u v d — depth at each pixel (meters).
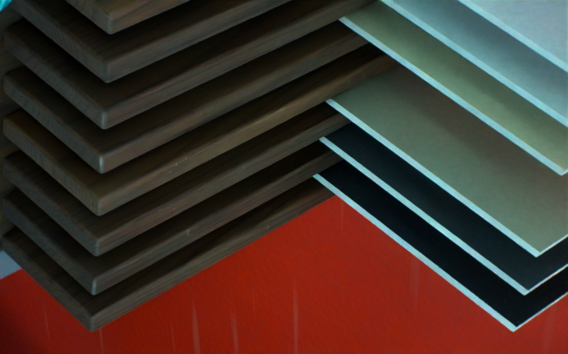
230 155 0.689
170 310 1.084
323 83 0.699
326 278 0.939
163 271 0.694
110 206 0.633
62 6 0.606
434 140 0.701
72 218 0.649
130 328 1.134
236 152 0.691
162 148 0.653
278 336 1.000
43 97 0.634
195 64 0.625
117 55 0.587
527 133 0.642
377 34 0.680
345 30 0.693
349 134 0.732
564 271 0.714
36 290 1.218
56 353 1.235
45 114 0.630
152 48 0.596
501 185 0.684
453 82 0.661
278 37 0.651
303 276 0.955
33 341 1.256
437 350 0.889
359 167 0.717
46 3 0.606
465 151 0.698
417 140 0.700
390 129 0.703
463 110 0.720
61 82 0.611
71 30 0.595
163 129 0.630
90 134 0.620
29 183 0.662
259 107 0.681
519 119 0.648
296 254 0.951
